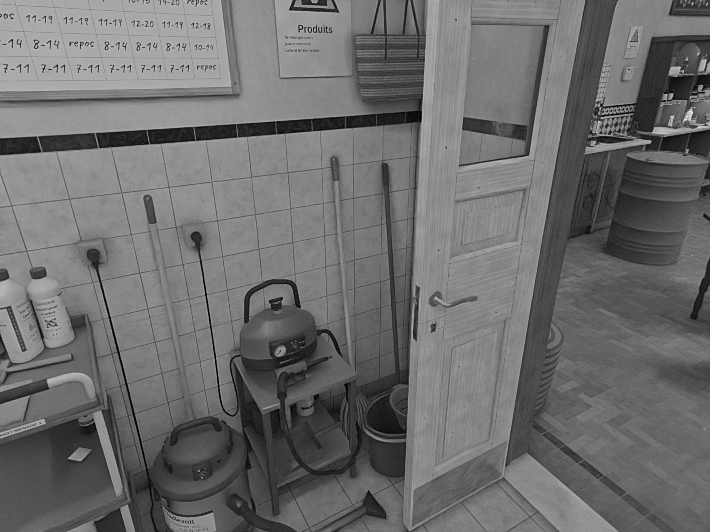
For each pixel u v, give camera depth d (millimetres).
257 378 1823
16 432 1169
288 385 1749
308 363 1862
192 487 1515
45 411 1240
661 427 2344
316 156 1876
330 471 1880
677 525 1869
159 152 1583
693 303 3494
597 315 3336
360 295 2253
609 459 2161
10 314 1372
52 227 1507
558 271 1800
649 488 2022
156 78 1495
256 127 1715
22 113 1371
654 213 3961
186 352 1897
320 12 1681
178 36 1485
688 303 3492
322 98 1803
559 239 1730
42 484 1465
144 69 1471
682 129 5463
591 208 4708
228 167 1715
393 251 2259
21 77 1335
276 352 1804
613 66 4961
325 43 1729
